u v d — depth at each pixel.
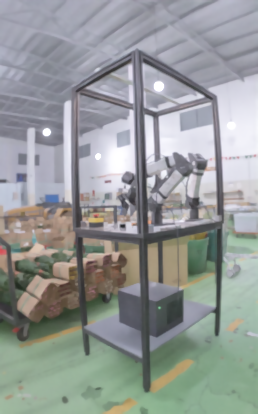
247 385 1.198
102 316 2.265
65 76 12.964
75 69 12.285
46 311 1.747
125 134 19.133
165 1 7.612
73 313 2.326
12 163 24.306
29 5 7.387
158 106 16.603
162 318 1.468
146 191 1.207
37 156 26.286
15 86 12.964
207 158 14.194
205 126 14.163
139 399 1.171
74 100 1.565
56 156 27.085
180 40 9.795
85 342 1.598
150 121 17.176
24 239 3.120
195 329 1.942
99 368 1.461
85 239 3.370
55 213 7.645
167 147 16.229
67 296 1.920
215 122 1.768
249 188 12.492
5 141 23.732
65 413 1.052
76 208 1.583
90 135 22.324
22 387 1.220
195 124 14.724
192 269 3.551
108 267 2.364
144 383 1.233
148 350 1.229
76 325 2.073
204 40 9.626
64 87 14.243
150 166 1.403
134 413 1.067
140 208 1.194
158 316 1.441
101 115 18.750
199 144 14.523
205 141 14.225
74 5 7.782
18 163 24.812
